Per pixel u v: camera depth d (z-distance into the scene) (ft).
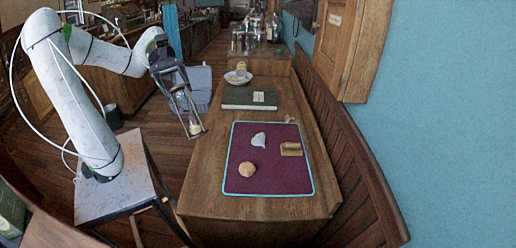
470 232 0.362
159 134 6.513
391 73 1.104
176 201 4.459
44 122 6.483
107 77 5.893
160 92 9.104
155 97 8.684
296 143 2.505
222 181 2.156
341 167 1.886
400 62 0.992
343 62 1.307
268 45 5.433
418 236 0.696
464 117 0.515
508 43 0.205
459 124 0.547
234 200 1.962
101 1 19.892
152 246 3.371
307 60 3.138
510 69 0.226
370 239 1.152
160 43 1.590
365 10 1.001
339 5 1.292
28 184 2.743
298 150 2.507
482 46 0.355
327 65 1.647
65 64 0.827
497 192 0.278
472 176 0.438
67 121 0.981
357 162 1.462
